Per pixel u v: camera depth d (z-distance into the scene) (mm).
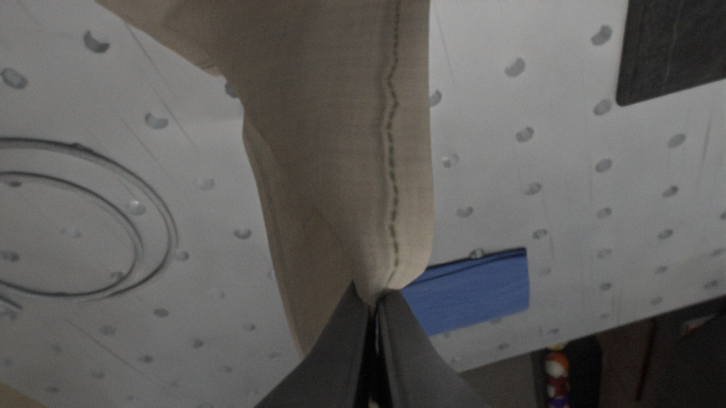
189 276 375
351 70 108
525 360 2034
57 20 241
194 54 253
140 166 304
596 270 431
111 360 436
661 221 397
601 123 323
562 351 1145
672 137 351
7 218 318
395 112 99
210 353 446
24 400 983
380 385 74
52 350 417
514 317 465
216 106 282
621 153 343
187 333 422
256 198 331
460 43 274
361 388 64
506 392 2210
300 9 133
